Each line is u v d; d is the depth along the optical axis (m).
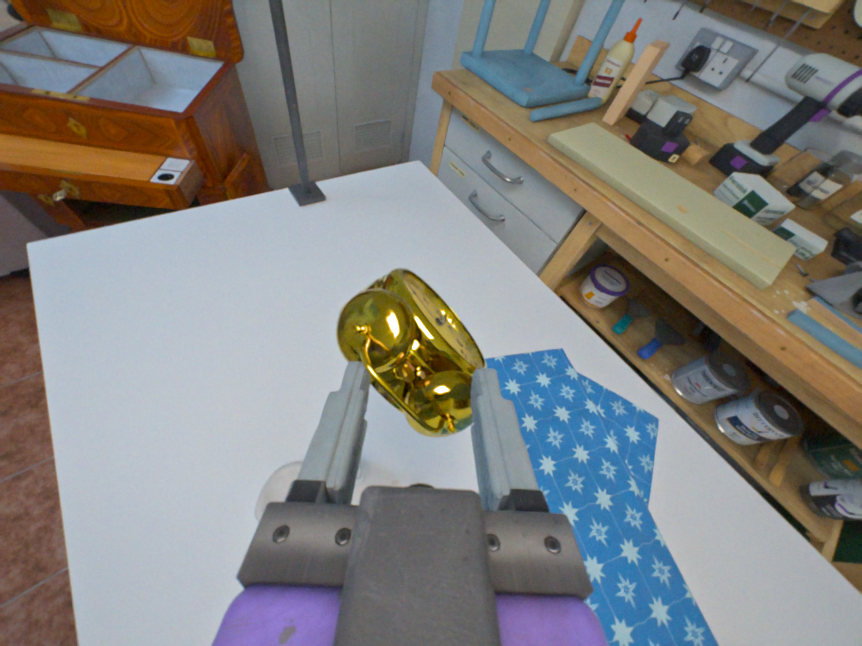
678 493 0.454
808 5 0.639
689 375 0.822
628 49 0.806
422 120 1.820
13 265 1.080
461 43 1.342
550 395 0.502
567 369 0.535
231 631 0.071
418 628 0.057
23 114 0.660
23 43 0.760
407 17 1.448
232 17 0.805
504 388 0.494
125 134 0.698
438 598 0.061
